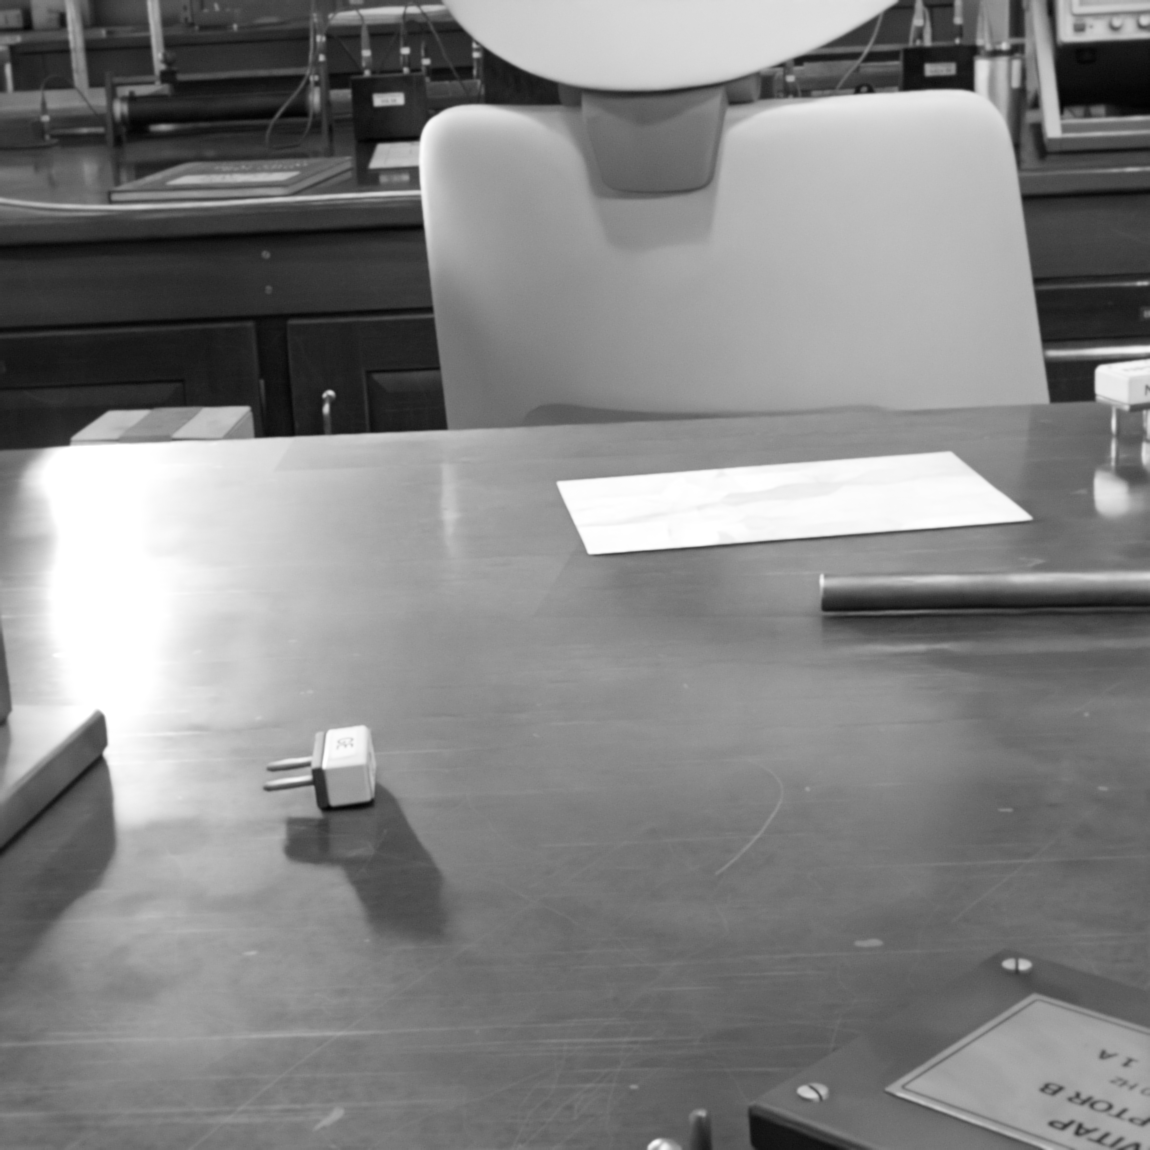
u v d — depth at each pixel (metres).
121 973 0.686
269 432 2.609
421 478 1.267
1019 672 0.904
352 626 1.009
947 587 0.975
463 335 1.640
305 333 2.556
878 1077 0.459
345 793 0.801
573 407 1.595
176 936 0.709
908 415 1.355
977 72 2.702
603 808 0.791
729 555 1.087
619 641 0.969
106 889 0.746
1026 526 1.108
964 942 0.676
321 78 3.295
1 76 8.433
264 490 1.260
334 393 2.573
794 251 1.497
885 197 1.486
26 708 0.868
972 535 1.098
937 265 1.510
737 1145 0.573
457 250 1.605
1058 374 2.543
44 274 2.561
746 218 1.492
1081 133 2.621
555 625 0.995
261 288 2.558
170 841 0.783
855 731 0.850
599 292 1.544
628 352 1.552
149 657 0.982
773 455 1.276
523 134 1.530
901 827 0.761
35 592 1.088
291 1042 0.638
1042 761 0.812
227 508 1.225
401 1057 0.626
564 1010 0.648
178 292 2.562
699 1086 0.602
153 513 1.223
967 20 6.263
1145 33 2.629
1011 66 2.684
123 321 2.574
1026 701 0.872
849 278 1.505
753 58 1.453
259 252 2.548
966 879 0.719
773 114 1.469
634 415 1.572
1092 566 1.038
